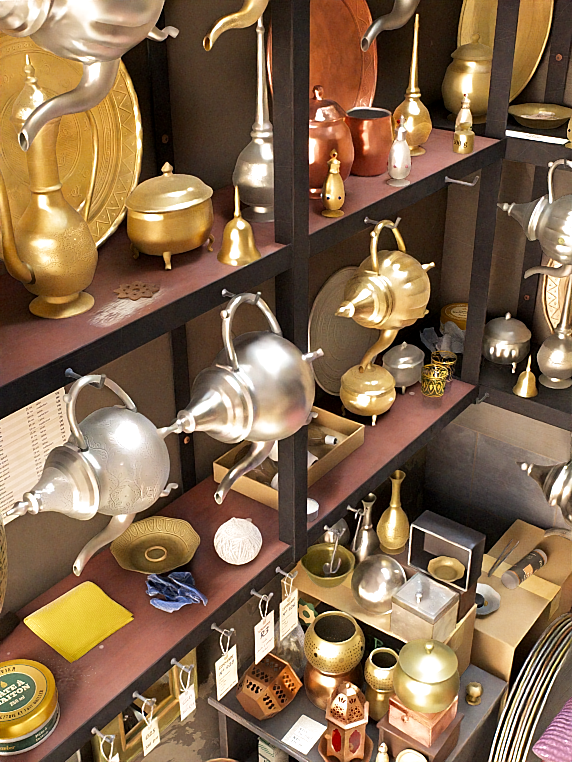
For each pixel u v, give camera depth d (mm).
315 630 1633
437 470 2158
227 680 1236
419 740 1493
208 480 1457
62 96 721
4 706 1020
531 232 1456
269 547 1317
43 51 983
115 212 1092
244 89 1268
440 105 1678
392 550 1654
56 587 1249
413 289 1203
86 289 991
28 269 895
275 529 1351
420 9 1562
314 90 1198
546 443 1943
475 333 1660
